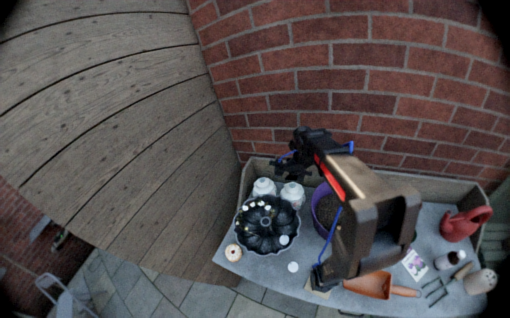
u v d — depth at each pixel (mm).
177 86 394
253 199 589
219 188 666
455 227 211
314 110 449
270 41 354
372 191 121
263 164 702
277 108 505
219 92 558
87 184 209
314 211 498
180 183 457
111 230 253
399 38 193
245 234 549
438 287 161
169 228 420
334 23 251
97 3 130
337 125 444
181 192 463
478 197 184
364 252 104
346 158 186
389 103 311
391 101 304
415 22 144
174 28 326
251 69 441
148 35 267
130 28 220
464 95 151
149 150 346
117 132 263
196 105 479
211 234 634
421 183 362
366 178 140
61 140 156
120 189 279
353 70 310
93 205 219
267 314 776
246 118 596
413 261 268
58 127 148
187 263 494
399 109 303
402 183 411
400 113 307
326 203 514
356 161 173
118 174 274
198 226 550
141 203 332
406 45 193
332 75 348
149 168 351
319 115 452
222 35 388
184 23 349
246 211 589
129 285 1040
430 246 267
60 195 157
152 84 320
